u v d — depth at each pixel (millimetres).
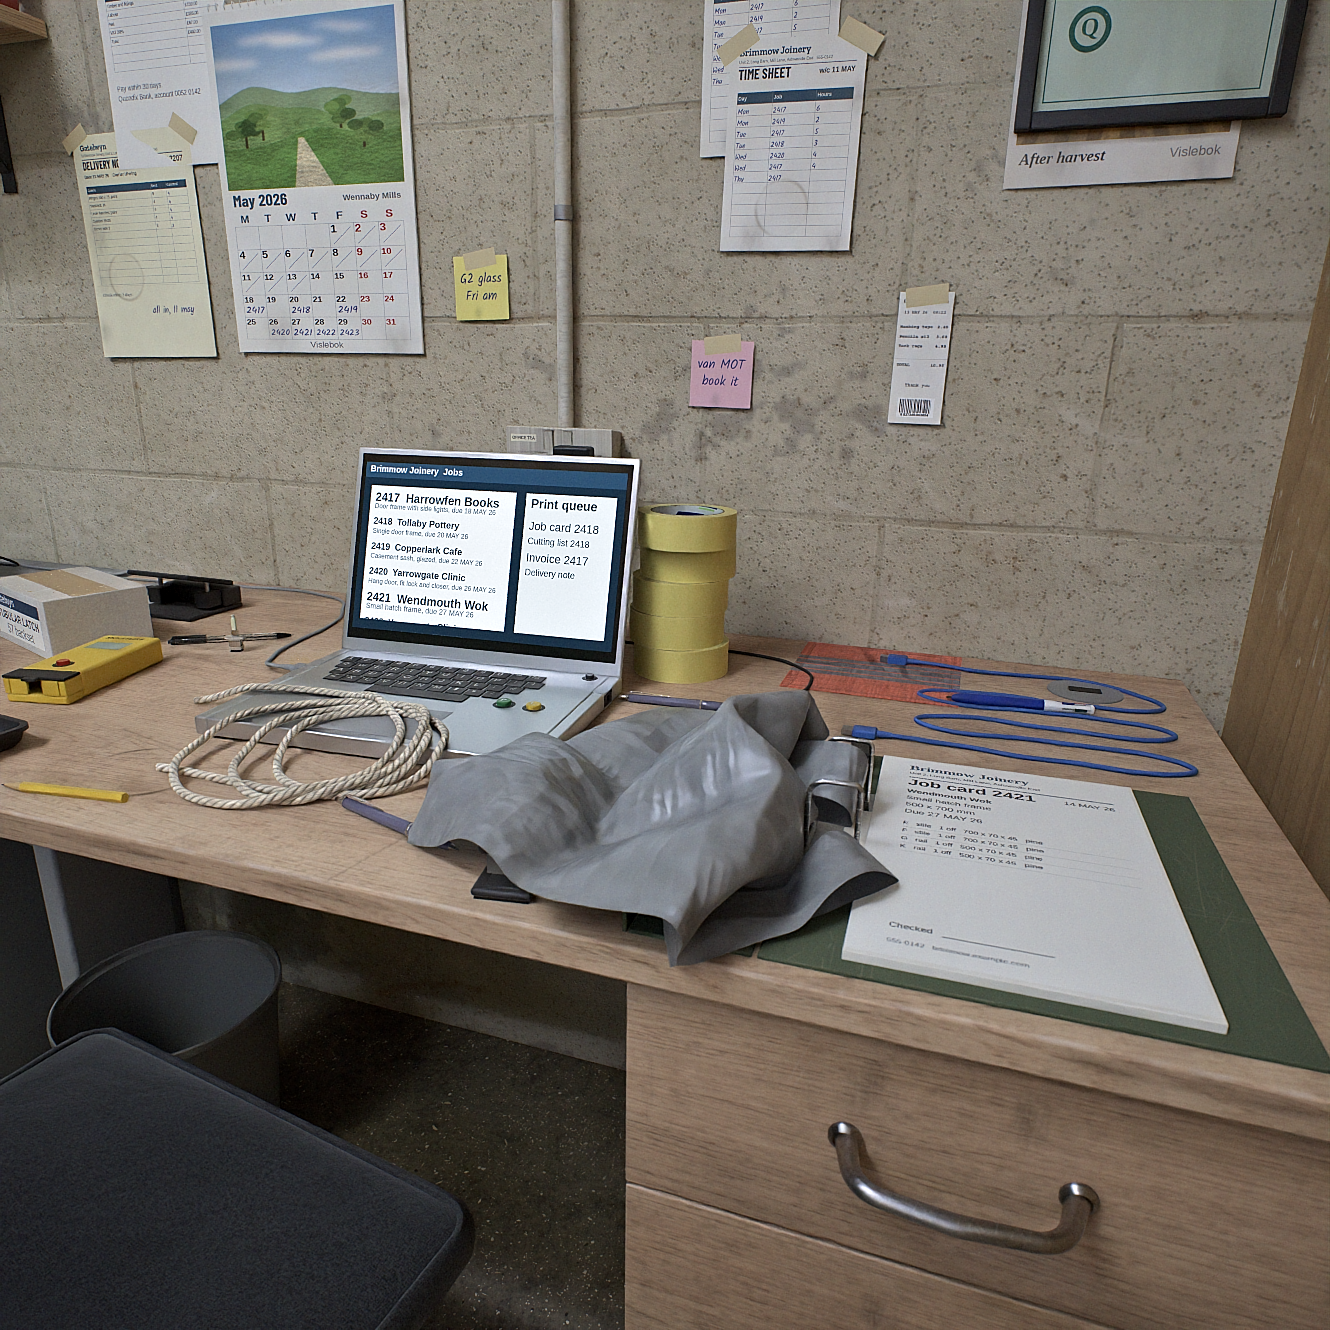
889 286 1019
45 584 1076
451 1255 661
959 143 959
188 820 672
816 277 1040
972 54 934
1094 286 956
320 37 1140
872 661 1074
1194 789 753
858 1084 531
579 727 835
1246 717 959
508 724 814
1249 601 992
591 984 1431
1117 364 969
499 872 571
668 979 529
